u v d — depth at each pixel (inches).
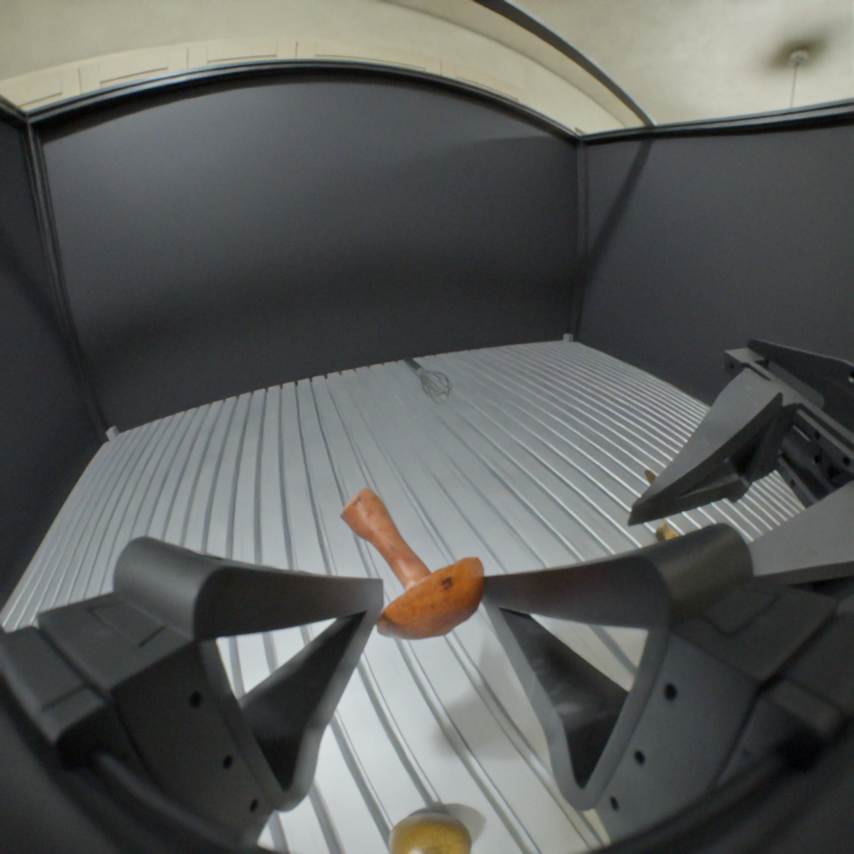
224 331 20.82
